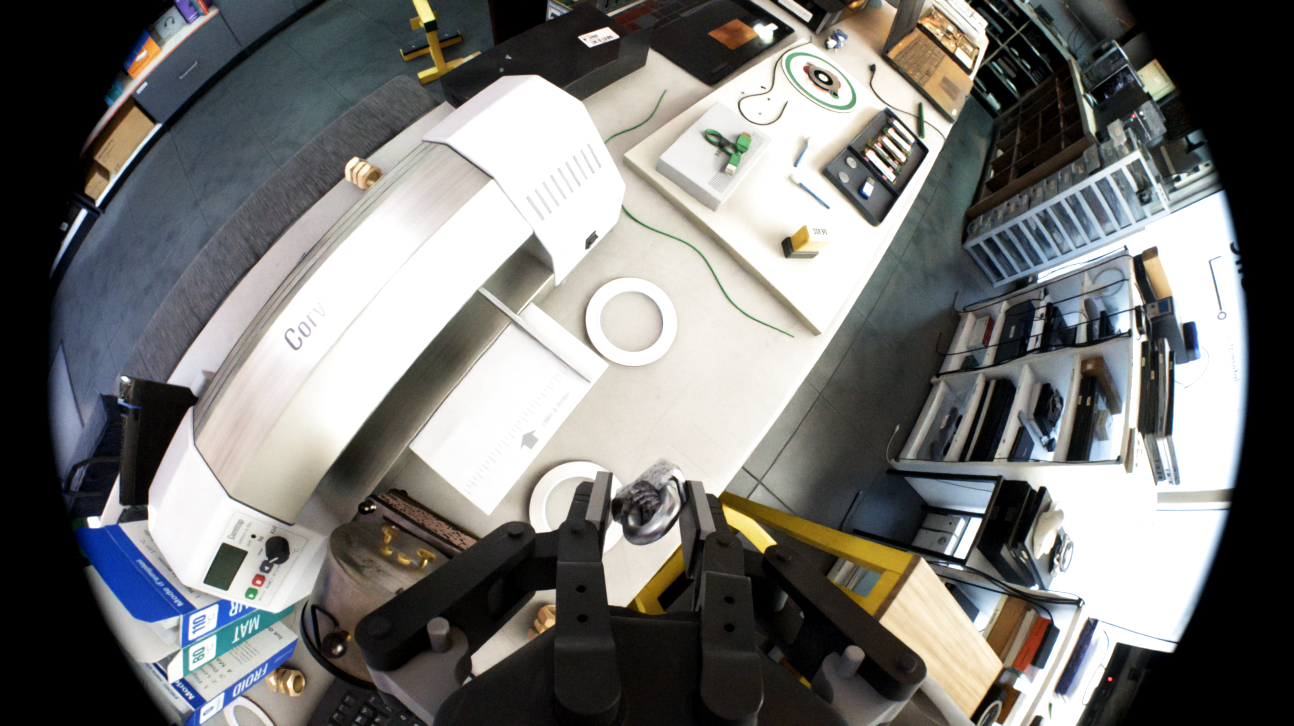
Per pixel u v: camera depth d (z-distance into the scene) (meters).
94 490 0.364
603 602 0.078
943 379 1.535
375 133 0.929
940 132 0.664
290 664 0.287
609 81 0.509
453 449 0.334
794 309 0.482
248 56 1.281
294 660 0.290
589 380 0.363
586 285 0.448
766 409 0.460
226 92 1.221
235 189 1.169
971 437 1.231
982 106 2.396
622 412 0.428
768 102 0.547
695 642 0.075
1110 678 0.338
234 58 1.215
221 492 0.189
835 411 1.481
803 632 0.088
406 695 0.055
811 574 0.099
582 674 0.057
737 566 0.102
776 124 0.538
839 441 1.459
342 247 0.245
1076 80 1.294
